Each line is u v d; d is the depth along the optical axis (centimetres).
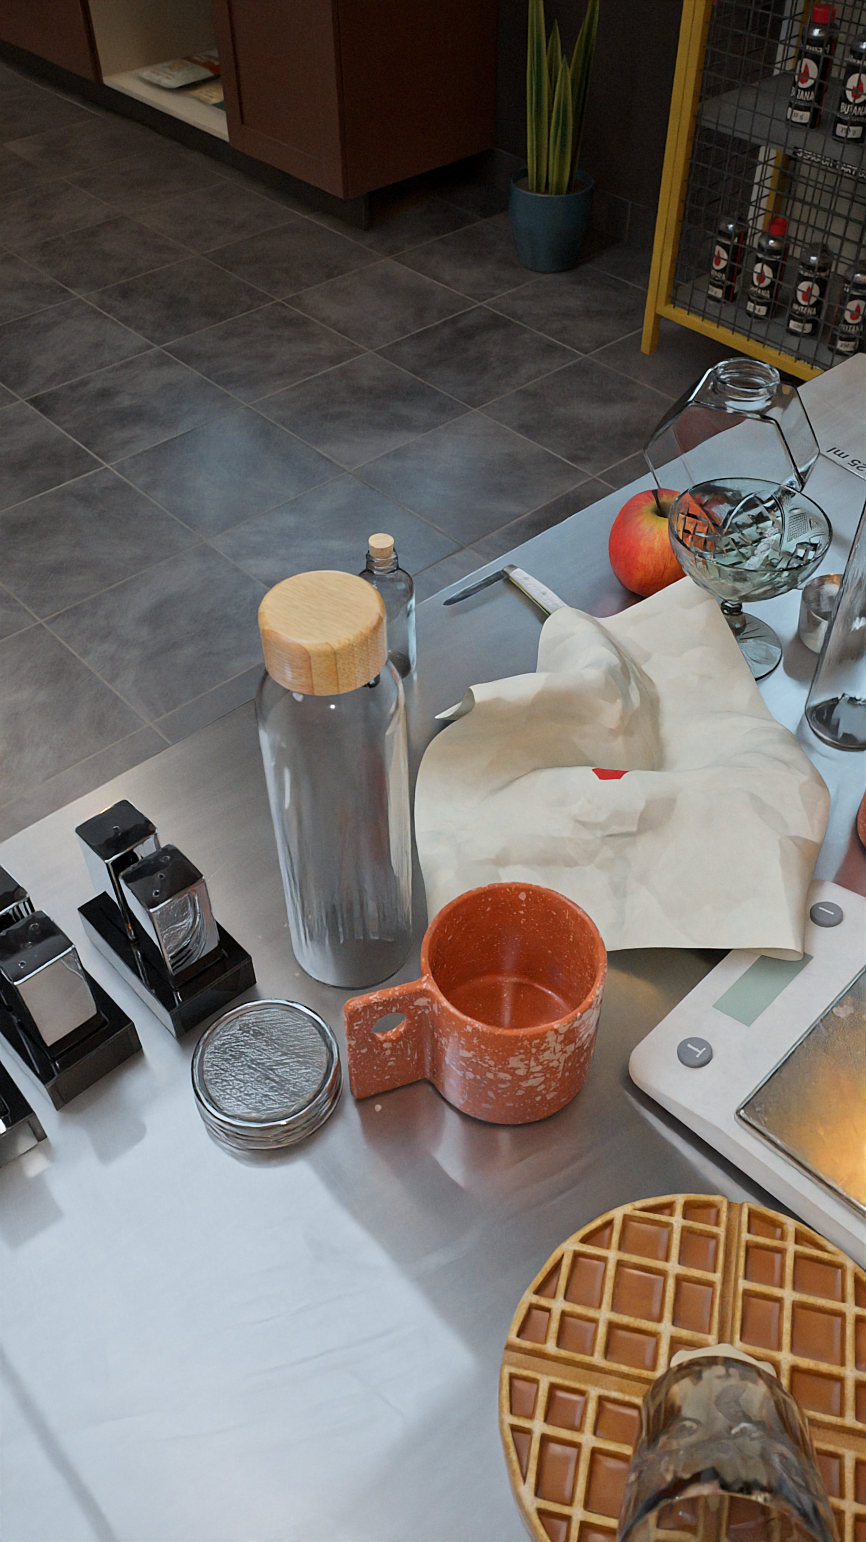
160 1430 48.9
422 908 66.8
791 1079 55.8
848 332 232.4
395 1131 57.8
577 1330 50.4
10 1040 58.3
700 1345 49.7
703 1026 59.7
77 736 189.3
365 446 246.3
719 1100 56.2
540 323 282.2
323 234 316.3
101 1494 47.4
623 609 84.6
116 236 315.9
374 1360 50.7
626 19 281.2
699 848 64.1
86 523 228.3
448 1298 52.4
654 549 80.8
